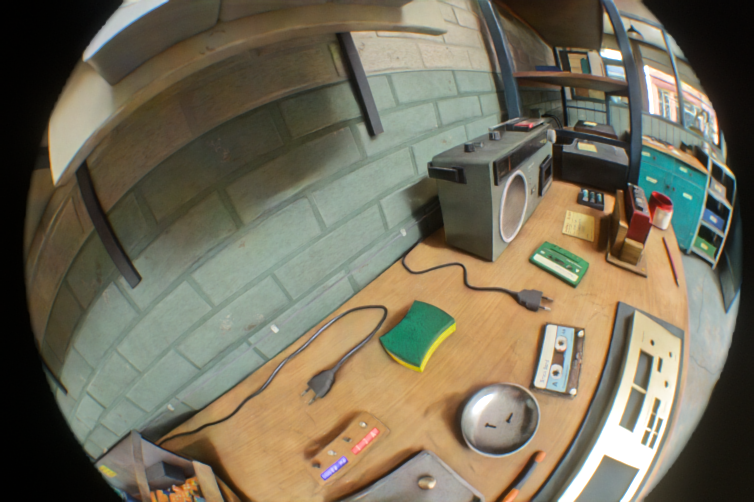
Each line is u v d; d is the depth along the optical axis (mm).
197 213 224
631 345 136
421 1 113
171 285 220
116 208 136
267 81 222
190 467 103
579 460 87
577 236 337
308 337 354
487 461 141
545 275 305
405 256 453
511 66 458
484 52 478
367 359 294
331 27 94
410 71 358
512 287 314
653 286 175
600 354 170
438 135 456
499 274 344
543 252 332
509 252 375
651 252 216
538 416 147
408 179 443
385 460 173
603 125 733
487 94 539
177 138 175
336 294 413
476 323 288
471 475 134
